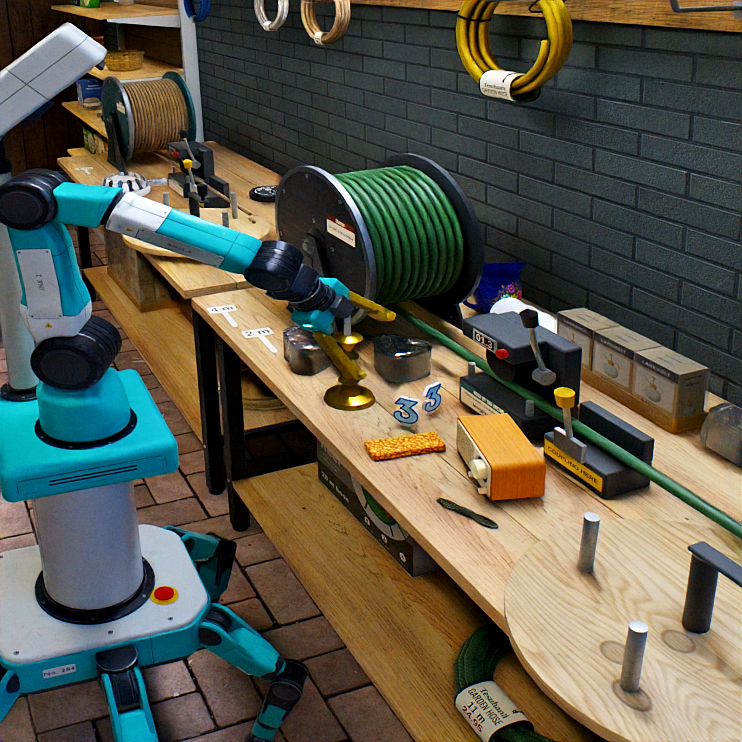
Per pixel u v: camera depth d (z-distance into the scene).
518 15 1.828
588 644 0.908
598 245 1.728
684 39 1.469
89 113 4.451
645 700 0.827
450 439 1.407
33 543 2.135
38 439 1.412
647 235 1.605
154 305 3.182
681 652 0.885
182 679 1.683
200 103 3.889
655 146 1.560
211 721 1.575
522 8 1.812
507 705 1.340
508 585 1.009
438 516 1.210
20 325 1.530
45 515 1.416
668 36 1.500
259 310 1.974
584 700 0.833
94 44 1.440
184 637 1.419
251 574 1.988
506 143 1.958
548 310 1.896
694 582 0.902
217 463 2.287
